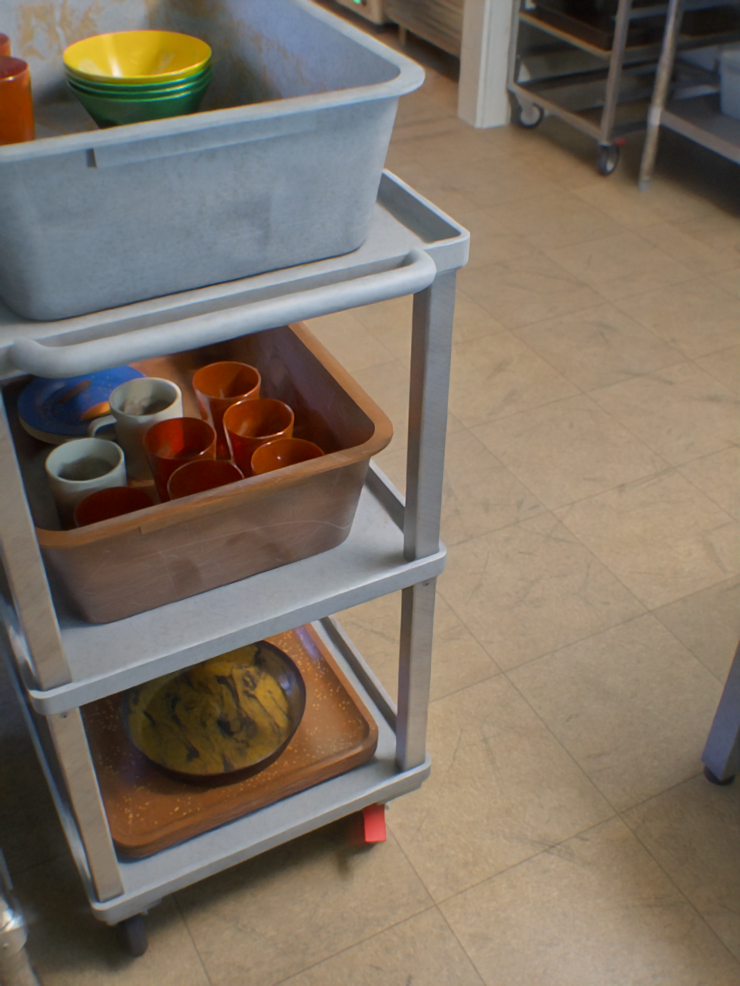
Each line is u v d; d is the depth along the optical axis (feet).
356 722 4.707
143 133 2.473
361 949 4.574
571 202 10.420
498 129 11.850
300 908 4.712
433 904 4.740
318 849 4.938
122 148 2.509
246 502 3.462
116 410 4.015
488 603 6.185
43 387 4.492
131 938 4.340
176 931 4.619
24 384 4.610
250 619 3.642
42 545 3.176
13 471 2.800
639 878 4.858
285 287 2.837
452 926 4.662
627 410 7.714
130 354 2.537
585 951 4.587
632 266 9.421
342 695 4.806
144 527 3.324
